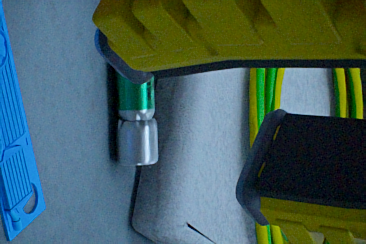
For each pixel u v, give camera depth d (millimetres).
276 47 137
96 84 277
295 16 127
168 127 301
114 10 149
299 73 392
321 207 179
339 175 178
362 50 128
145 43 152
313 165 182
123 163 282
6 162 231
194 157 296
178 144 297
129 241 297
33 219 246
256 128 327
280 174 185
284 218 188
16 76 238
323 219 181
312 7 124
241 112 331
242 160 333
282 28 131
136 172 301
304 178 182
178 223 289
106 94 282
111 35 154
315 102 414
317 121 188
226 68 151
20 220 236
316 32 128
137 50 155
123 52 157
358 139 180
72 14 264
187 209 292
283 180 184
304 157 185
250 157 192
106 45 159
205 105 303
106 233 284
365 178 173
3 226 235
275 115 195
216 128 311
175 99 304
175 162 296
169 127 301
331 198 176
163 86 307
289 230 191
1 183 231
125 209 295
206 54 147
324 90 426
